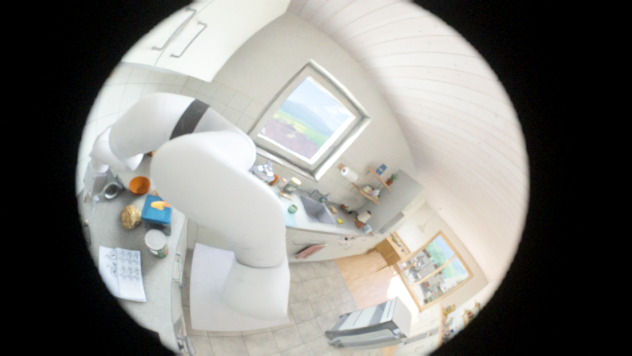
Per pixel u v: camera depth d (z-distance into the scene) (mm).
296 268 1537
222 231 93
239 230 96
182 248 550
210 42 173
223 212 80
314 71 864
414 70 412
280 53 608
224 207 80
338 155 1392
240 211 88
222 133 130
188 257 798
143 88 184
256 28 274
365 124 1242
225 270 375
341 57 703
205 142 85
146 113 56
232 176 82
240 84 704
